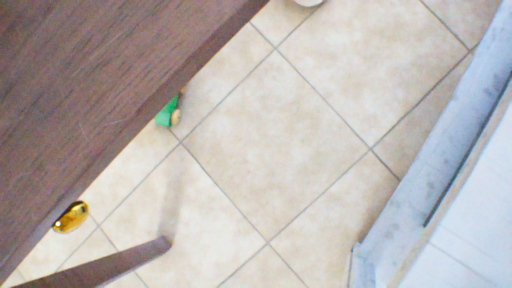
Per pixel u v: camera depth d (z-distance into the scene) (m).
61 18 0.274
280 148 1.033
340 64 1.007
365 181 0.992
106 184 1.127
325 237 1.009
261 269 1.038
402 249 0.829
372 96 0.991
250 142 1.048
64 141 0.272
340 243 1.001
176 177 1.085
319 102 1.016
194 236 1.074
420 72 0.969
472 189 0.384
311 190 1.017
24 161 0.279
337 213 1.004
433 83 0.963
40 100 0.276
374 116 0.990
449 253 0.387
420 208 0.823
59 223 0.340
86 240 1.138
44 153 0.275
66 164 0.271
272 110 1.039
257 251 1.043
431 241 0.391
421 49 0.969
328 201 1.009
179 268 1.082
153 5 0.260
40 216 0.276
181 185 1.082
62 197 0.274
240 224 1.050
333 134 1.009
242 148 1.052
